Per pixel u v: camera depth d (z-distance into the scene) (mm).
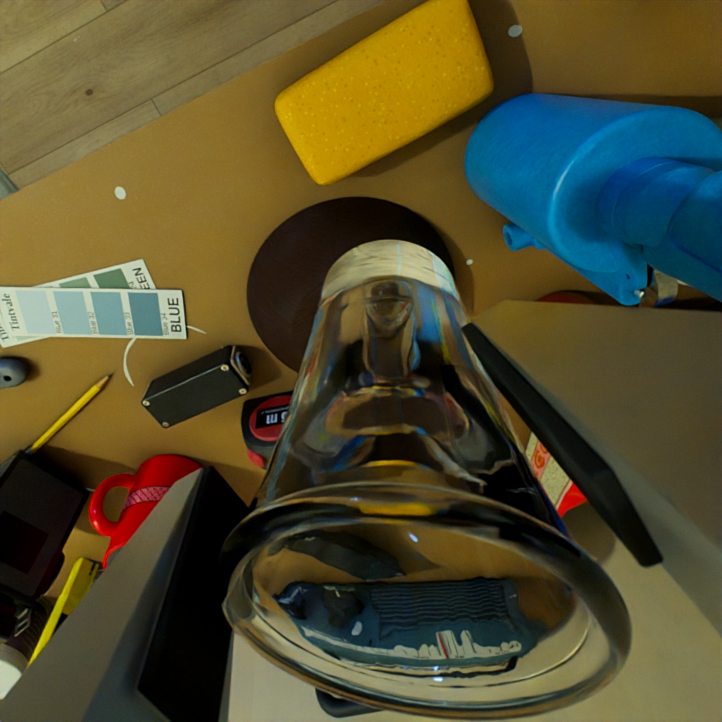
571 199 213
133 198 336
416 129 272
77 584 513
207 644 54
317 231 321
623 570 454
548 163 220
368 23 284
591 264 229
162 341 395
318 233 320
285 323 330
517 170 246
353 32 286
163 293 370
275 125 312
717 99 306
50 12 930
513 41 289
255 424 385
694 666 381
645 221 188
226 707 54
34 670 51
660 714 367
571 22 284
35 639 552
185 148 319
